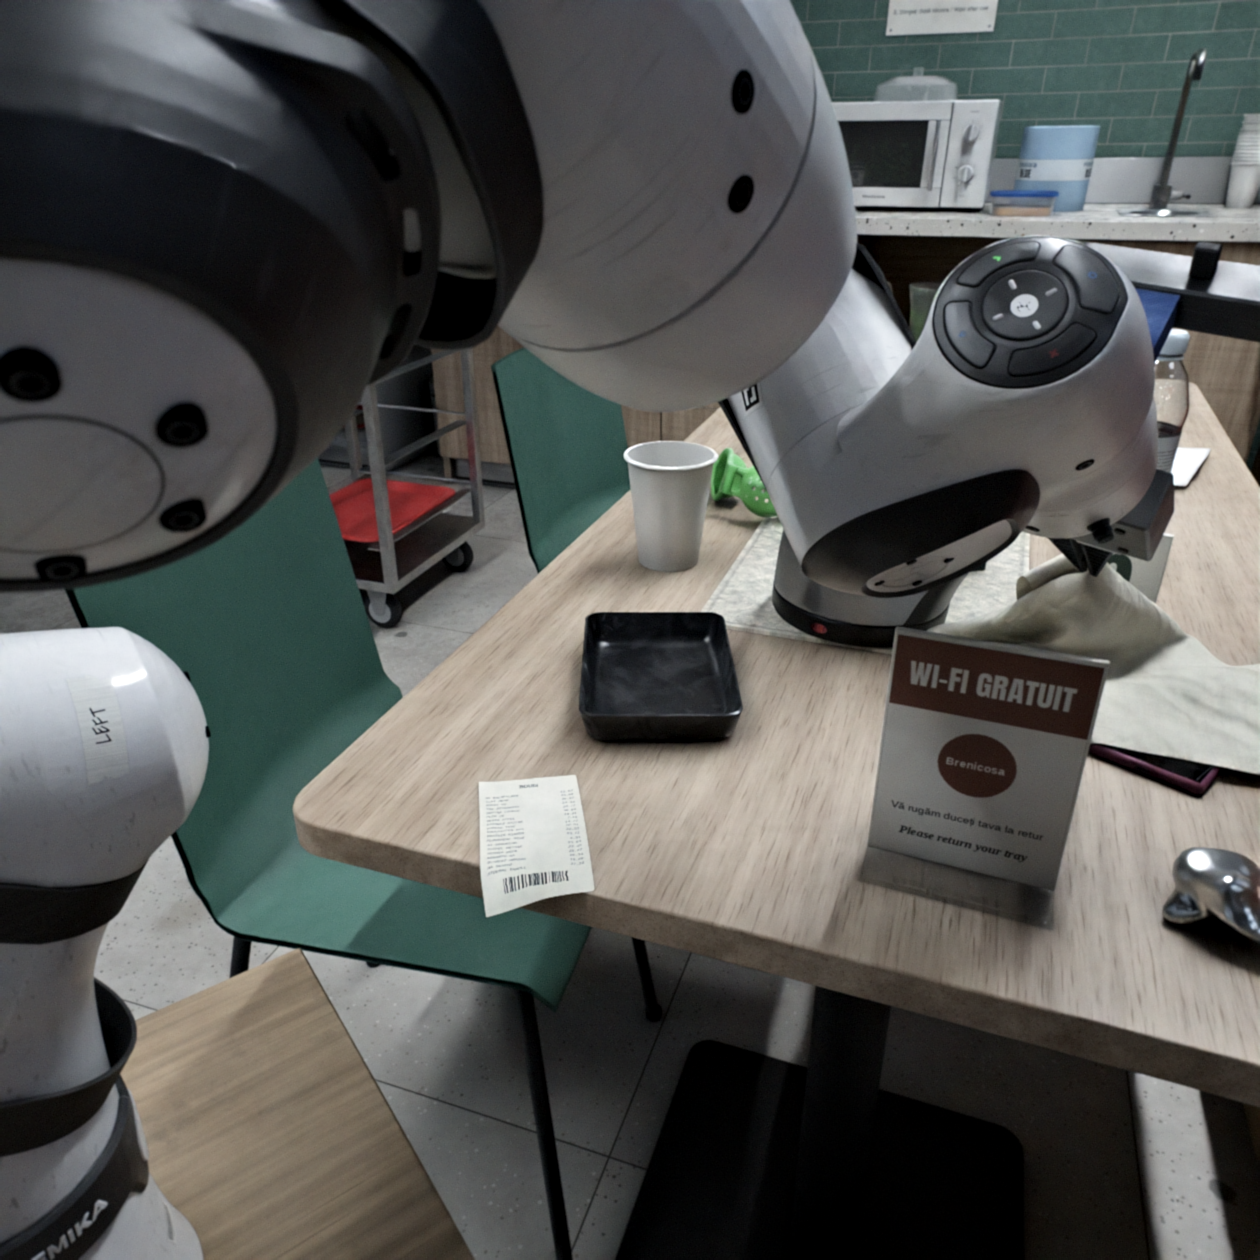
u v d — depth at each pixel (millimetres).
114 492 153
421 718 738
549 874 584
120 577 184
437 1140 1255
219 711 1010
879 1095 1295
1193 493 1184
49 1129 444
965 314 407
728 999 1452
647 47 199
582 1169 1221
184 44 139
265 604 1089
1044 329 395
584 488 1838
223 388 152
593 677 779
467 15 177
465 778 670
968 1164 1213
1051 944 537
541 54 189
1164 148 2924
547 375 1718
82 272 131
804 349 478
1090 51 2888
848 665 811
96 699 403
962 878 583
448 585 2750
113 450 146
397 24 167
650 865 592
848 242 285
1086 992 508
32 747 385
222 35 143
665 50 201
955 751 553
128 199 131
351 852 625
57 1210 459
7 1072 420
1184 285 556
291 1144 640
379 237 171
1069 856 601
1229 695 730
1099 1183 1212
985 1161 1217
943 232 2638
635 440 3197
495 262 202
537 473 1685
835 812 638
